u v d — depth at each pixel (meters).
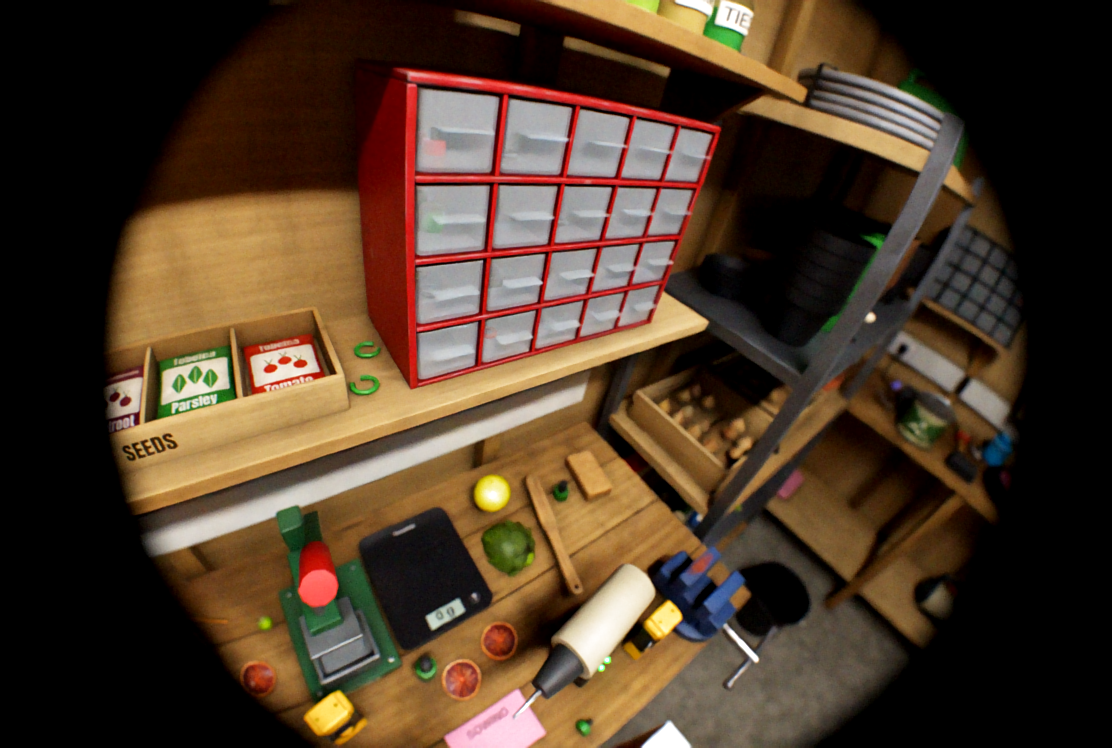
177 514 0.498
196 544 0.595
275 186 0.414
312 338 0.447
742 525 1.843
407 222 0.329
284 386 0.378
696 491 0.939
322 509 0.740
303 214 0.449
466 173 0.345
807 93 0.643
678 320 0.695
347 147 0.437
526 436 1.034
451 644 0.609
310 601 0.247
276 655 0.527
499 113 0.327
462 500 0.825
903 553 1.373
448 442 0.786
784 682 1.395
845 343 0.598
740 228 1.087
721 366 1.330
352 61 0.388
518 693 0.569
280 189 0.419
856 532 1.791
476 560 0.731
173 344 0.365
